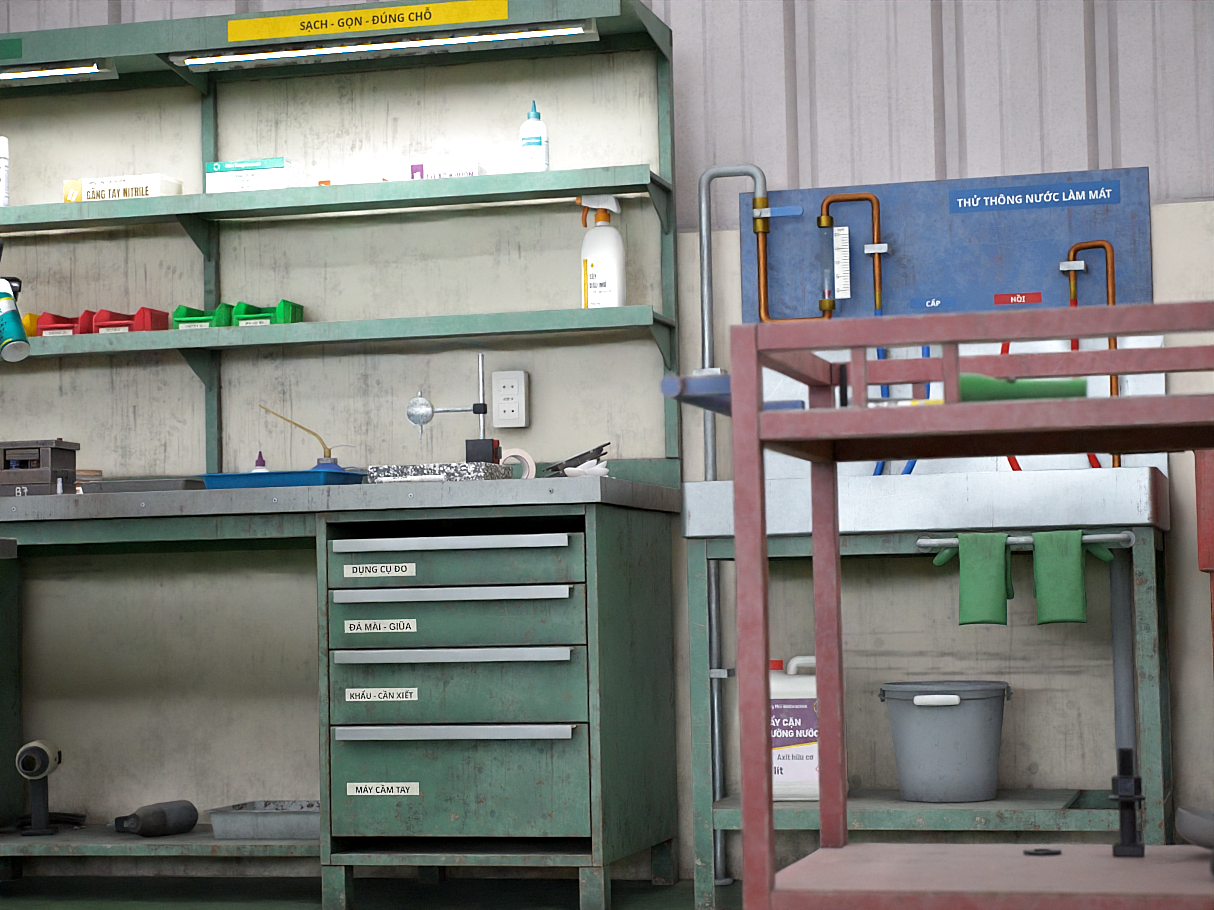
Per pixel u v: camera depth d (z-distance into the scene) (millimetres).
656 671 5294
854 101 5634
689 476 5514
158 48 5371
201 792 5770
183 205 5579
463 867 5600
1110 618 5266
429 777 4921
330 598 4993
